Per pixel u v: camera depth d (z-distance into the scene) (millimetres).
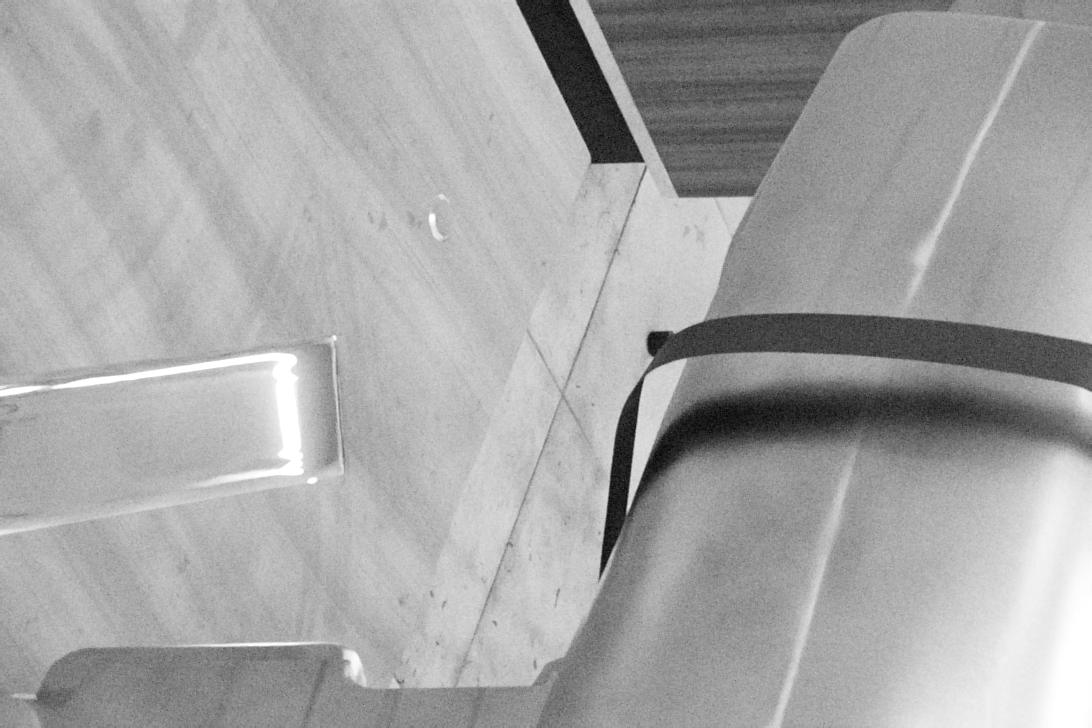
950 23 209
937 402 180
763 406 185
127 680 211
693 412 188
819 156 200
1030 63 203
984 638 172
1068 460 176
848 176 197
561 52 2821
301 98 839
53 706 215
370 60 874
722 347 182
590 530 2987
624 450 193
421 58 902
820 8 2639
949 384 181
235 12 808
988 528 175
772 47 2698
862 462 179
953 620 173
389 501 886
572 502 2950
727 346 182
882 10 2617
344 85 861
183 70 785
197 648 217
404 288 893
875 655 173
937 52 206
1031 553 173
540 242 975
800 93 2736
